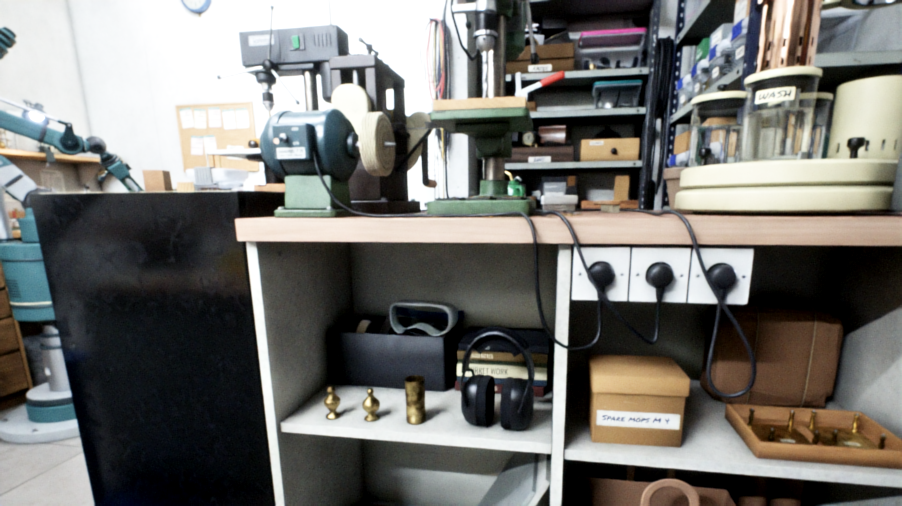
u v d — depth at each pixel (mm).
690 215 815
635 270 728
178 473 995
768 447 788
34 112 2030
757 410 929
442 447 1304
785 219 666
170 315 912
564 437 872
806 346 947
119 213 881
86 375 980
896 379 841
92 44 3262
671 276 702
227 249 859
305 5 2960
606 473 1237
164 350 932
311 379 1048
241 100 3167
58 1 3166
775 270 1059
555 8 2584
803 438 845
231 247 857
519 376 1042
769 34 713
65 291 942
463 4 823
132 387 966
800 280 1054
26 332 3038
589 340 1167
